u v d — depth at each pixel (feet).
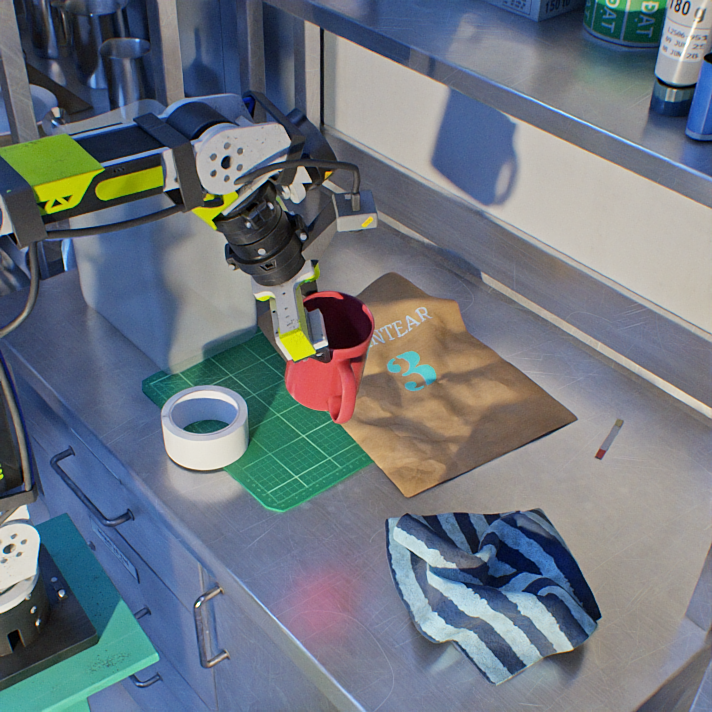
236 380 4.331
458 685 3.219
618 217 4.170
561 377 4.367
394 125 5.013
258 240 2.943
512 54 3.221
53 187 2.444
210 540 3.671
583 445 4.049
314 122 5.326
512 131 4.424
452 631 3.265
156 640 5.049
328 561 3.598
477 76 3.110
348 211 2.975
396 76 4.853
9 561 3.045
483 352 4.471
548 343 4.545
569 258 4.458
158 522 4.241
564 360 4.454
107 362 4.436
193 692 4.922
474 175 4.723
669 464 3.969
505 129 4.451
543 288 4.607
